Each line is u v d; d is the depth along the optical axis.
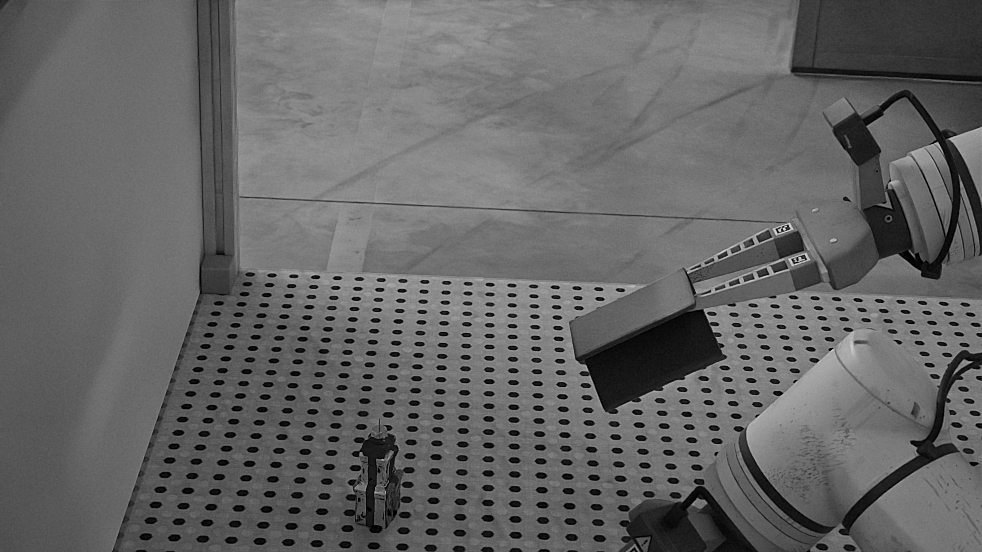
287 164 4.555
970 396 2.033
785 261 1.433
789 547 1.302
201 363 2.018
